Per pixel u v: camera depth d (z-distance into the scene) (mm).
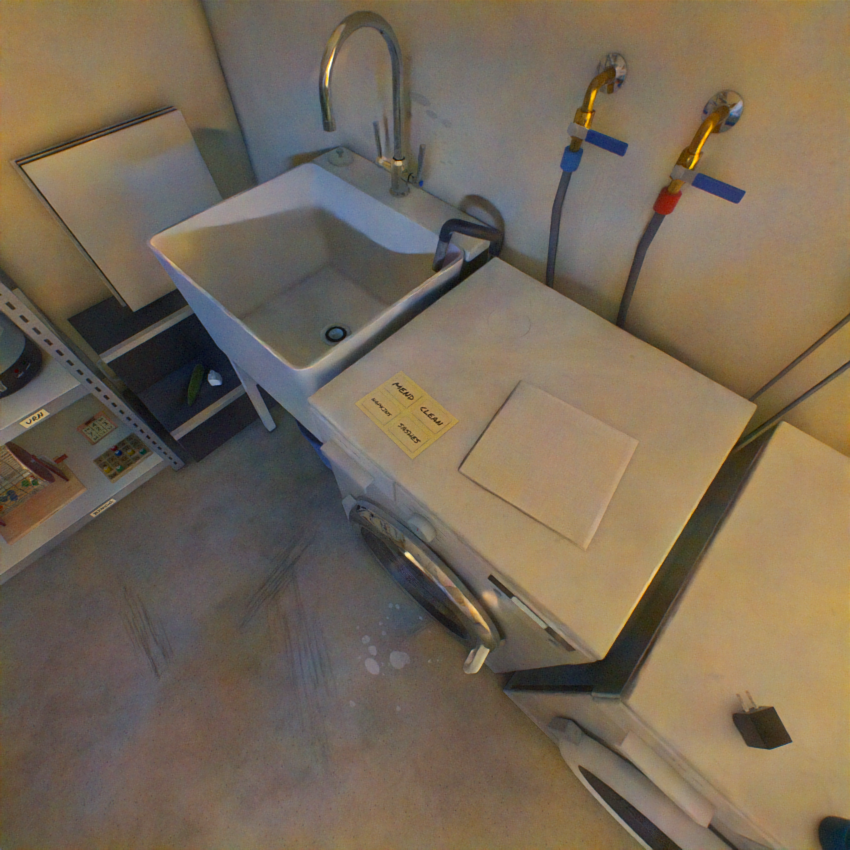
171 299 1513
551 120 784
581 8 653
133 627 1320
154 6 1177
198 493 1555
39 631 1308
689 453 720
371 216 1121
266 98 1315
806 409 793
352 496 1049
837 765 503
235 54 1286
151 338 1451
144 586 1384
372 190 1091
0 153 1125
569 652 622
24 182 1192
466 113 891
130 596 1367
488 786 1140
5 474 1470
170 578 1399
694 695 537
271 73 1228
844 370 690
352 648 1304
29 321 960
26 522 1368
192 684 1246
